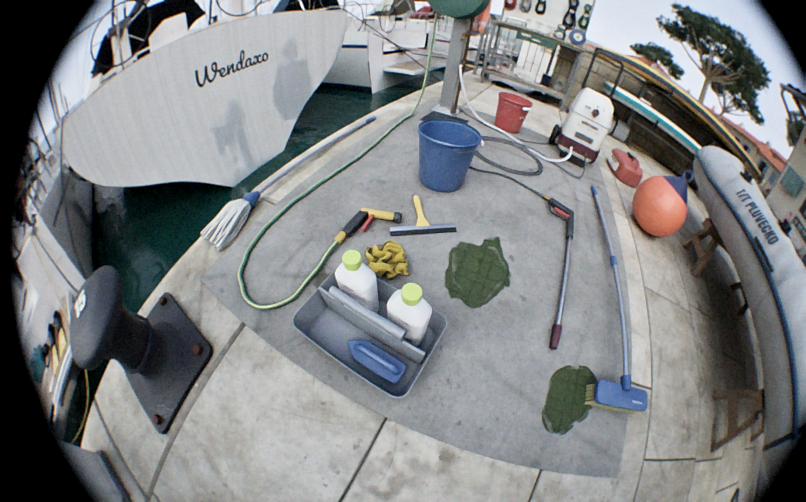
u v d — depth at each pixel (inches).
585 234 40.95
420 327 20.28
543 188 48.27
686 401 20.71
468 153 36.16
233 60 57.48
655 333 28.92
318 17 78.83
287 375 21.40
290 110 100.62
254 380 20.17
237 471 13.37
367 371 22.97
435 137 42.20
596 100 46.35
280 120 98.12
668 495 11.06
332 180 41.20
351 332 25.33
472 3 36.63
